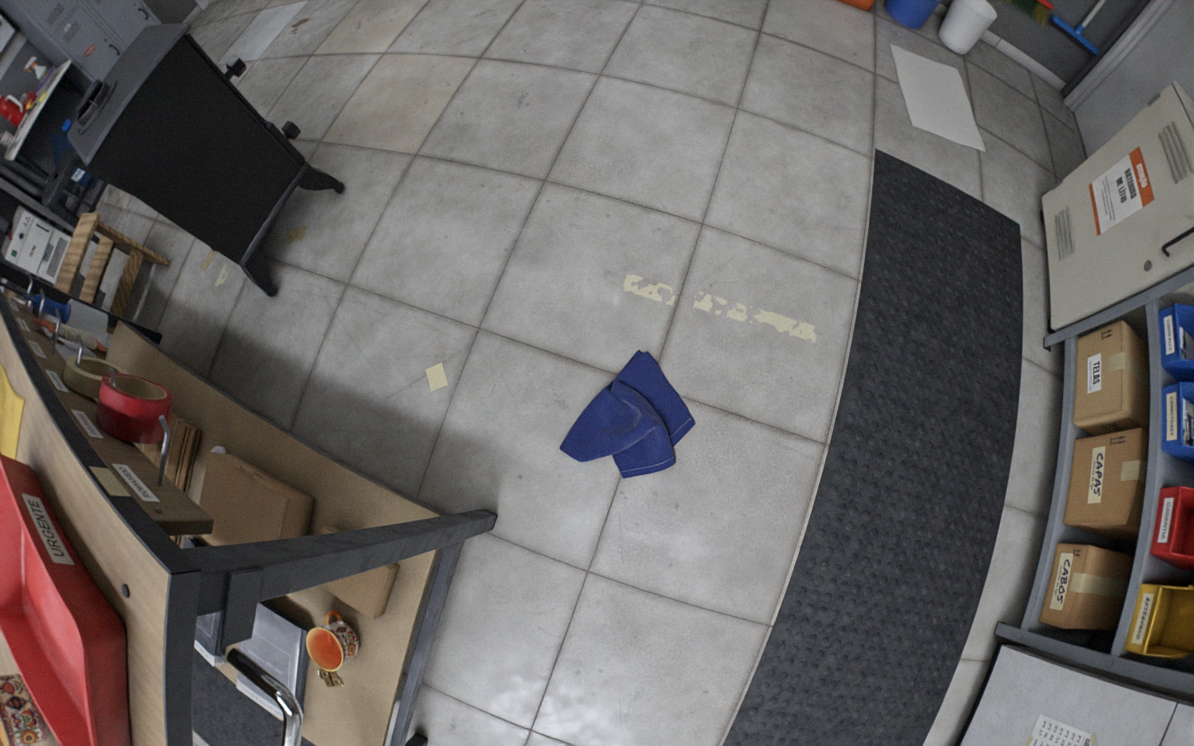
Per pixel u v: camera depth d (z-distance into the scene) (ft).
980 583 3.155
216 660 2.370
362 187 4.131
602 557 3.365
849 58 4.395
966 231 3.868
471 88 4.357
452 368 3.700
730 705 3.074
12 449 0.627
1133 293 2.351
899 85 4.311
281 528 2.412
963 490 3.347
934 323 3.669
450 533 2.496
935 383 3.555
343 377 3.711
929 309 3.698
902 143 4.110
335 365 3.737
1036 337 3.626
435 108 4.316
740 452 3.504
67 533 0.581
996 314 3.675
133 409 1.024
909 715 2.928
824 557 3.296
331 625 2.417
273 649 2.375
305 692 2.447
